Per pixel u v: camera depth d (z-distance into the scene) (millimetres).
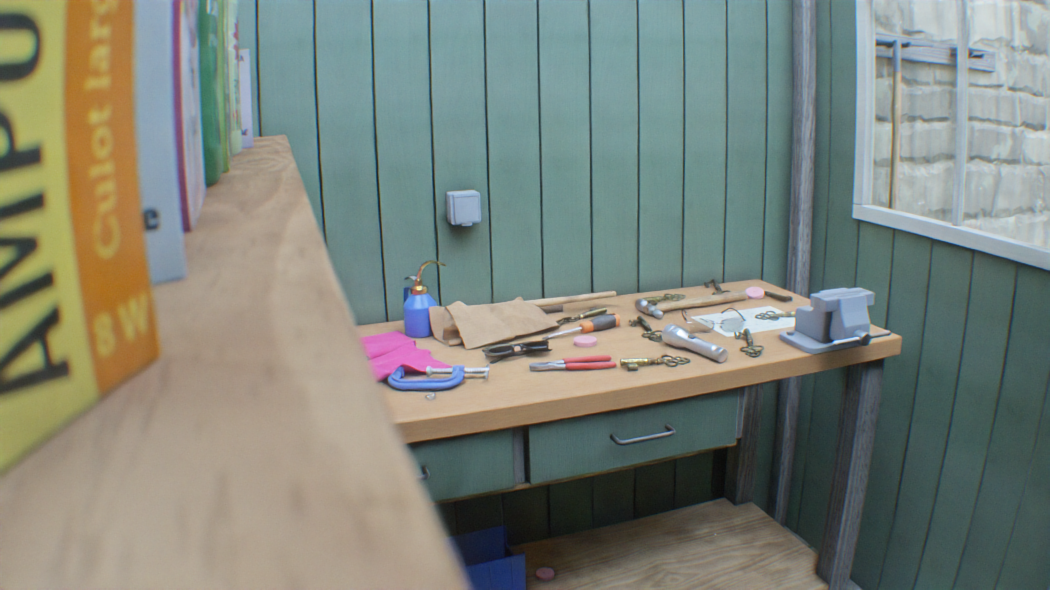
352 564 78
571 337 1748
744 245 2213
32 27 92
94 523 80
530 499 2164
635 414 1501
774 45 2095
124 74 123
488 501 2118
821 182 2153
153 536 79
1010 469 1559
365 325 1858
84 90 110
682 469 2329
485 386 1468
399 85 1769
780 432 2390
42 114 99
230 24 676
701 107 2060
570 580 1972
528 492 2156
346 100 1734
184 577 72
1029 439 1502
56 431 105
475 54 1815
